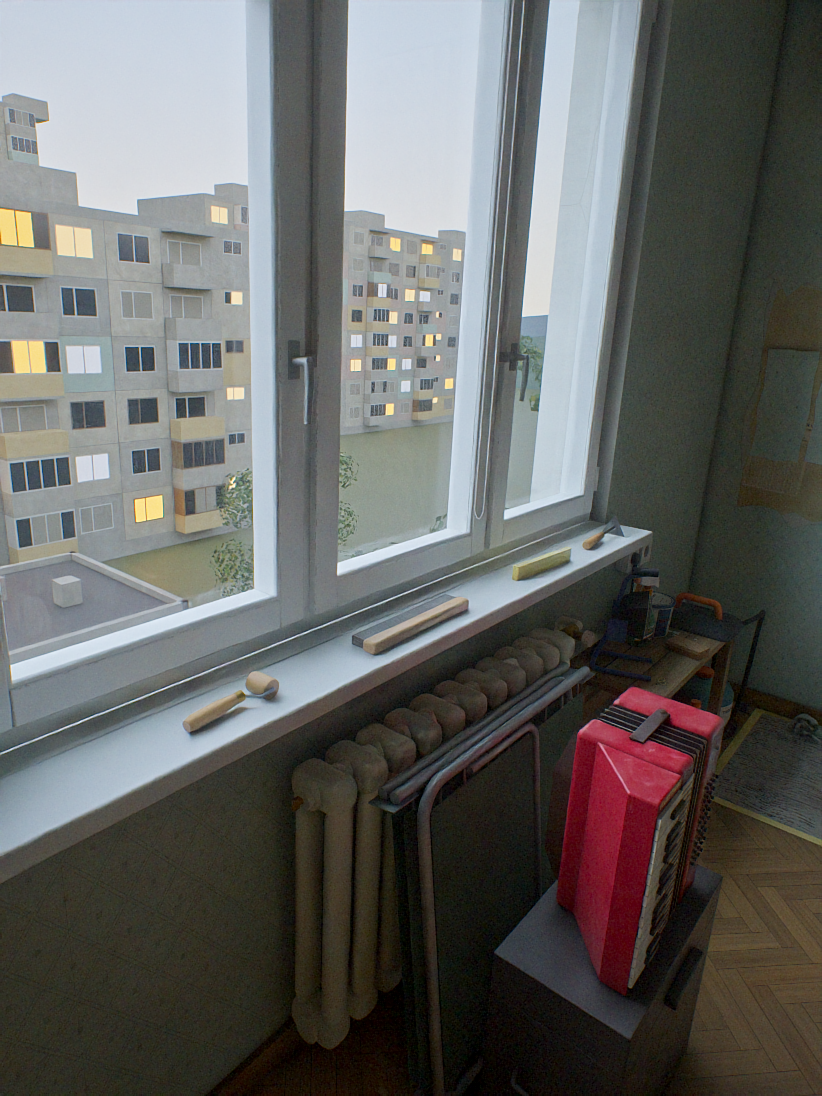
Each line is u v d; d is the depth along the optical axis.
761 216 2.632
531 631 1.863
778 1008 1.655
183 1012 1.248
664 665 2.125
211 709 1.033
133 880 1.100
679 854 1.252
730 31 2.132
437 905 1.304
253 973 1.373
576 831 1.266
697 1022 1.612
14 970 0.976
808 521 2.739
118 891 1.083
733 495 2.886
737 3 2.126
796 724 2.812
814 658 2.821
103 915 1.071
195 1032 1.283
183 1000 1.242
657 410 2.344
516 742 1.527
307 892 1.315
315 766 1.252
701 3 1.943
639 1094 1.240
